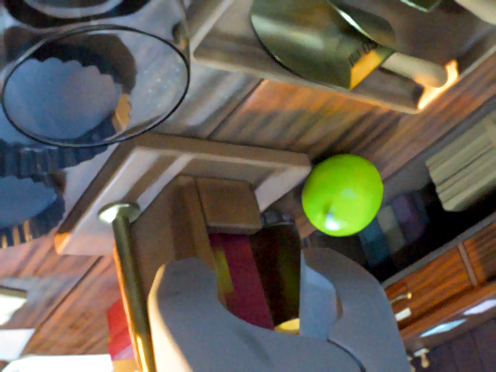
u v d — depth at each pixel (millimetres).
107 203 463
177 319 203
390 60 366
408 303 1757
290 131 476
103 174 447
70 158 406
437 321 1638
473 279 1585
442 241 2154
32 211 477
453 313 1598
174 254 445
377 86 433
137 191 459
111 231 507
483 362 1954
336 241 2194
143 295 447
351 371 176
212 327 199
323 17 353
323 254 259
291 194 577
